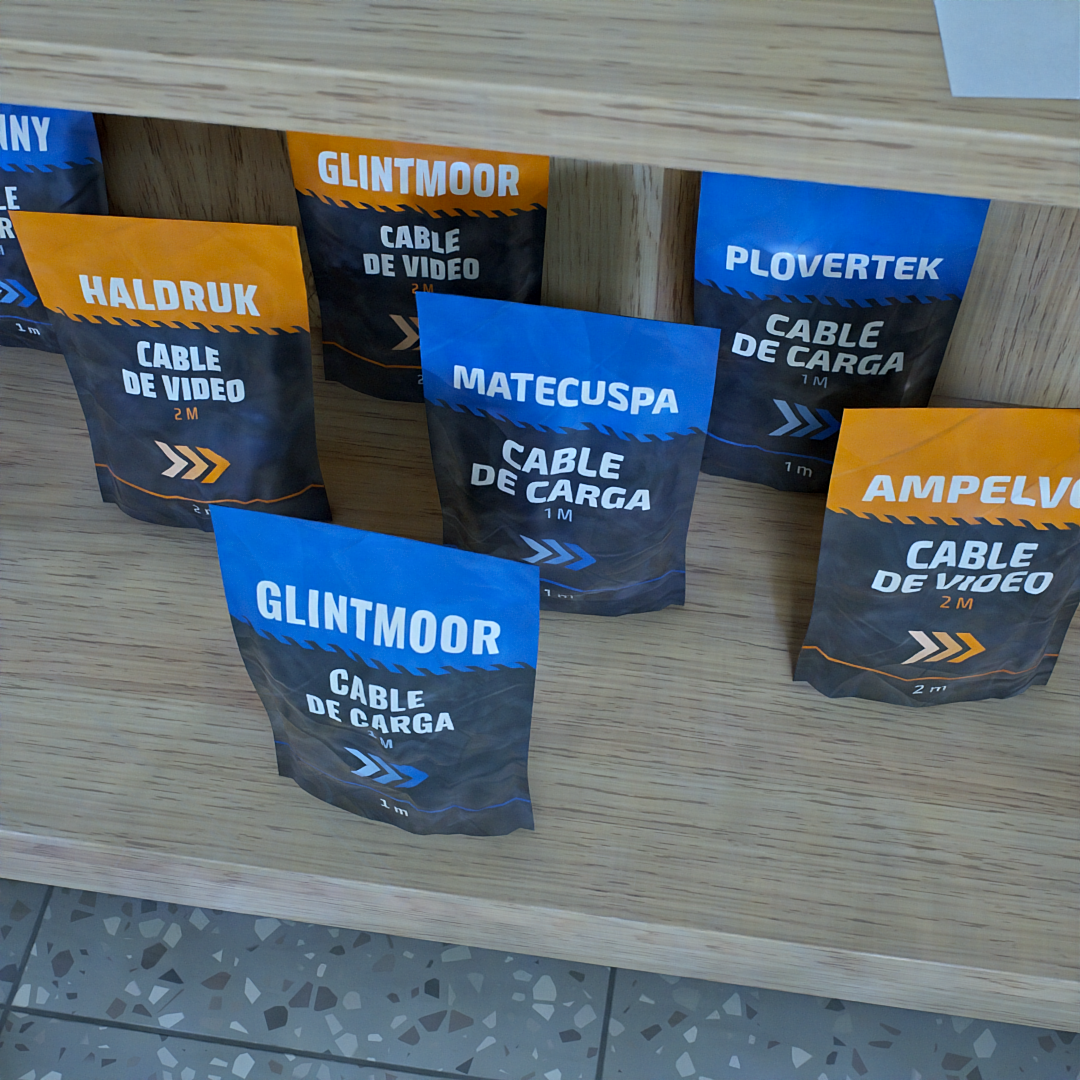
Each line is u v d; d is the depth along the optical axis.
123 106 0.380
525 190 0.714
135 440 0.723
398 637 0.570
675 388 0.629
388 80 0.363
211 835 0.667
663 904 0.649
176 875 0.675
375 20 0.374
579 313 0.607
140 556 0.753
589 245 0.772
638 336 0.611
